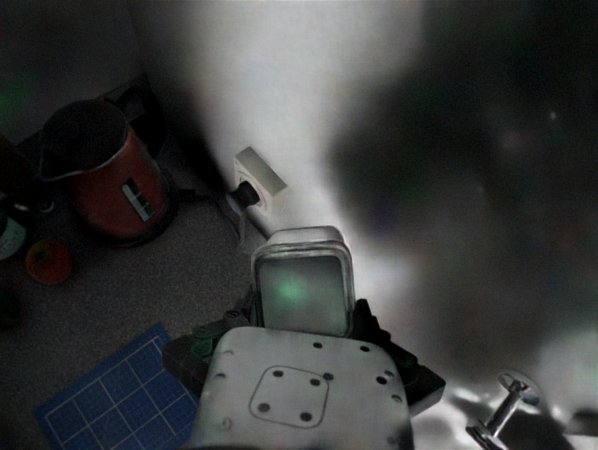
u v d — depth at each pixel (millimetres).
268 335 197
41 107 557
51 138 438
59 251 544
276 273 244
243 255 640
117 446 492
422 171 271
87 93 606
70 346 539
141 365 543
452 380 457
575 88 155
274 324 248
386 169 303
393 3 202
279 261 243
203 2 360
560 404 304
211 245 639
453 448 636
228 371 163
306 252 244
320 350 188
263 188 474
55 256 535
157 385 535
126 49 597
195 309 592
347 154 333
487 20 168
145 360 547
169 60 538
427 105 231
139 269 605
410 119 249
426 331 430
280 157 447
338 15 240
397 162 287
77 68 555
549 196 200
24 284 565
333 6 238
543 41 154
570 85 156
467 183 244
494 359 349
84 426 495
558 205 199
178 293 598
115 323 564
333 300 244
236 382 156
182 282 606
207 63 443
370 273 452
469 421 320
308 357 179
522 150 197
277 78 345
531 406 345
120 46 584
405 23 205
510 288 272
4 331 530
